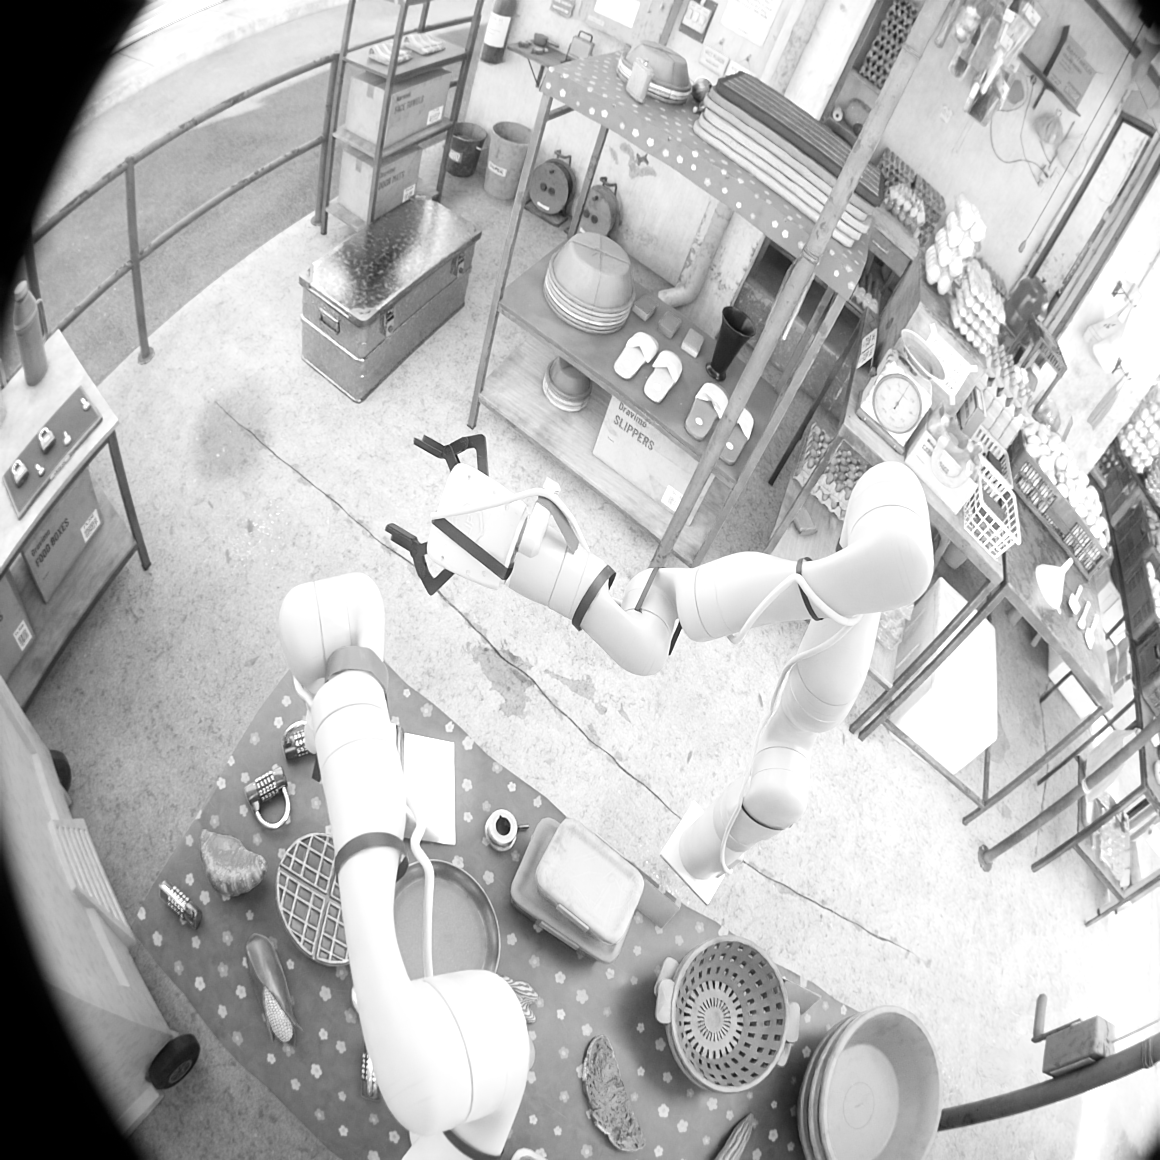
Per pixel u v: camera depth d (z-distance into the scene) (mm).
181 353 2055
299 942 751
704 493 2324
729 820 974
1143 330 2369
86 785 1223
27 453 1017
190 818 1379
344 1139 677
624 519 2556
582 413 2516
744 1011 998
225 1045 659
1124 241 2201
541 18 2907
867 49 3898
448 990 366
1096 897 2631
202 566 1733
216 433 1975
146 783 1345
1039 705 3165
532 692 2045
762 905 1981
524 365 2527
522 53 2815
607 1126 833
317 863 843
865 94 4128
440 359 2597
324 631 488
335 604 498
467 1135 378
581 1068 884
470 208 3267
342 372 2247
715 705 2298
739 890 1979
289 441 2102
